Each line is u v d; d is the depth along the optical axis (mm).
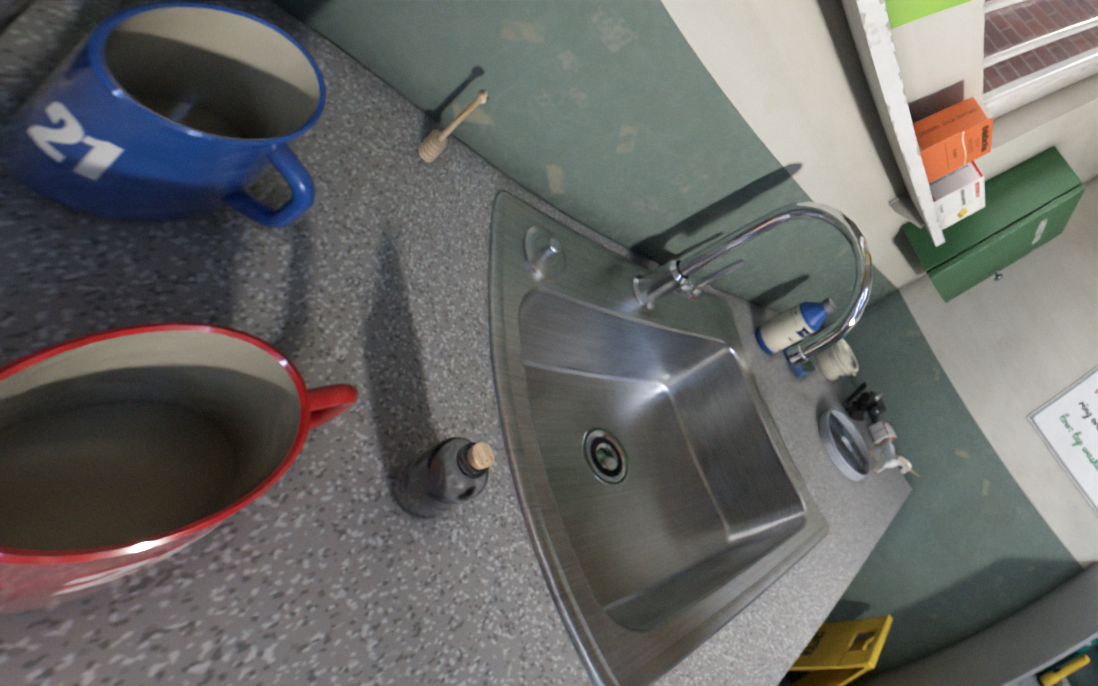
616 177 323
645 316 375
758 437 510
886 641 700
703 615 155
